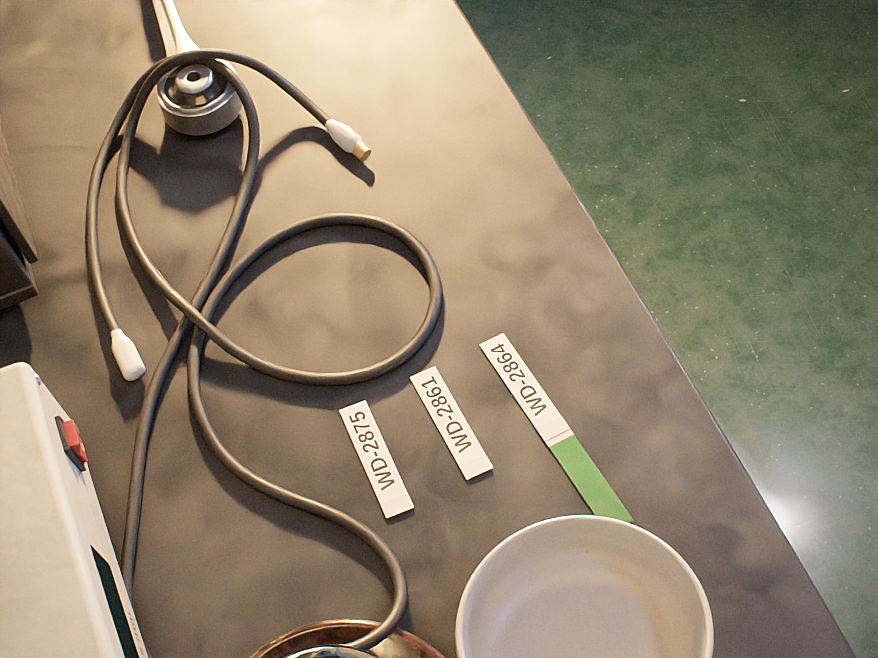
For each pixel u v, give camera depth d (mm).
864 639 1411
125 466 649
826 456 1539
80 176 756
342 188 737
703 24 1940
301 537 622
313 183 740
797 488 1519
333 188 737
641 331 672
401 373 668
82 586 521
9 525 538
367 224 716
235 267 704
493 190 728
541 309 684
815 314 1648
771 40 1914
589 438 641
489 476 633
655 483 625
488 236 711
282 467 643
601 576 594
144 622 603
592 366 663
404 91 774
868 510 1496
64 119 783
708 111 1845
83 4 839
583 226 711
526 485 629
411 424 652
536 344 672
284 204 733
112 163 760
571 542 589
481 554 611
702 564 600
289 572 613
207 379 674
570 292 688
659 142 1819
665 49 1916
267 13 819
